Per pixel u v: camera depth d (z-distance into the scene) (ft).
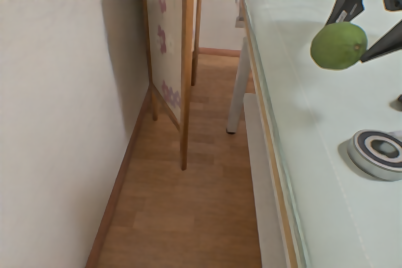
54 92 1.832
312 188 1.011
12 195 1.491
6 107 1.390
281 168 1.189
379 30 2.171
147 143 4.122
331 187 0.990
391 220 0.901
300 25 2.137
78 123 2.234
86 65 2.297
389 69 1.692
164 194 3.467
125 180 3.595
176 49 2.742
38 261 1.804
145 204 3.345
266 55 1.841
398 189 0.983
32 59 1.569
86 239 2.612
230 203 3.423
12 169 1.474
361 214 0.909
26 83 1.533
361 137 1.095
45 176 1.805
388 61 1.773
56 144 1.913
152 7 3.046
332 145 1.136
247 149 4.146
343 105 1.357
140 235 3.050
